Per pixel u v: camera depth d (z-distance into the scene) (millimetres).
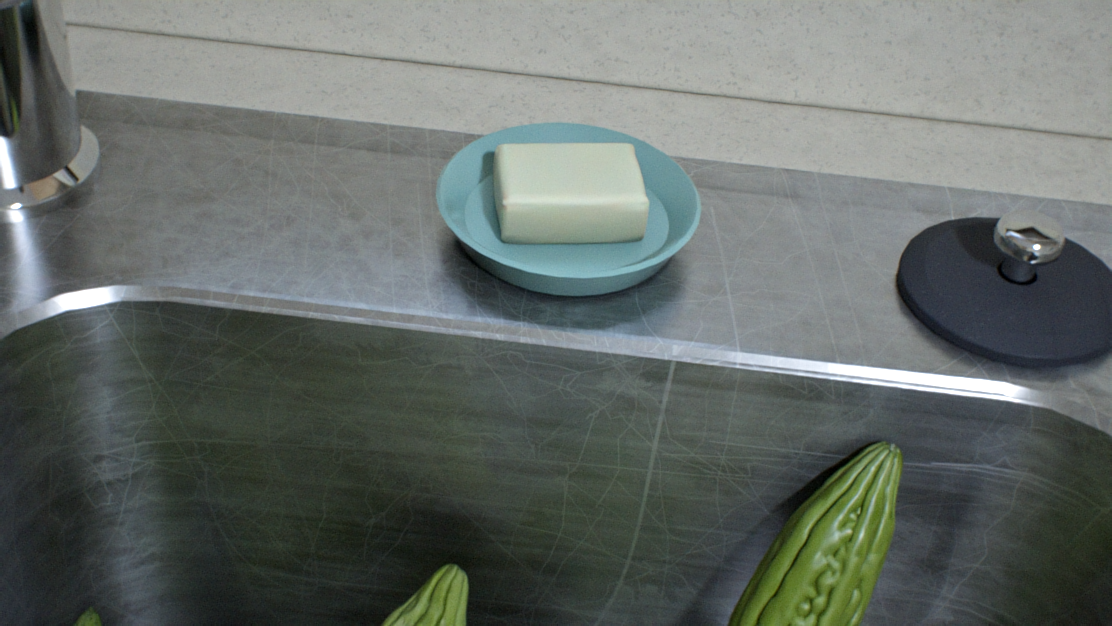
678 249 456
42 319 441
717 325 452
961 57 532
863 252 484
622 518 482
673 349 445
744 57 540
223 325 453
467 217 475
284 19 549
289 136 512
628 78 550
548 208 456
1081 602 458
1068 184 525
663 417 457
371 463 479
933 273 466
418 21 544
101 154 497
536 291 456
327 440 475
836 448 457
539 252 464
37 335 443
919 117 549
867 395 445
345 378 460
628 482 473
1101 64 528
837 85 543
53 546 481
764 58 540
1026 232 452
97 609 508
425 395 461
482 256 451
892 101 545
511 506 484
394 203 488
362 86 544
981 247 477
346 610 519
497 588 505
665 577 495
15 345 439
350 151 509
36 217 471
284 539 502
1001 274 466
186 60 550
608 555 492
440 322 447
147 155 499
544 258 462
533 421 463
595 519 483
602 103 545
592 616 509
